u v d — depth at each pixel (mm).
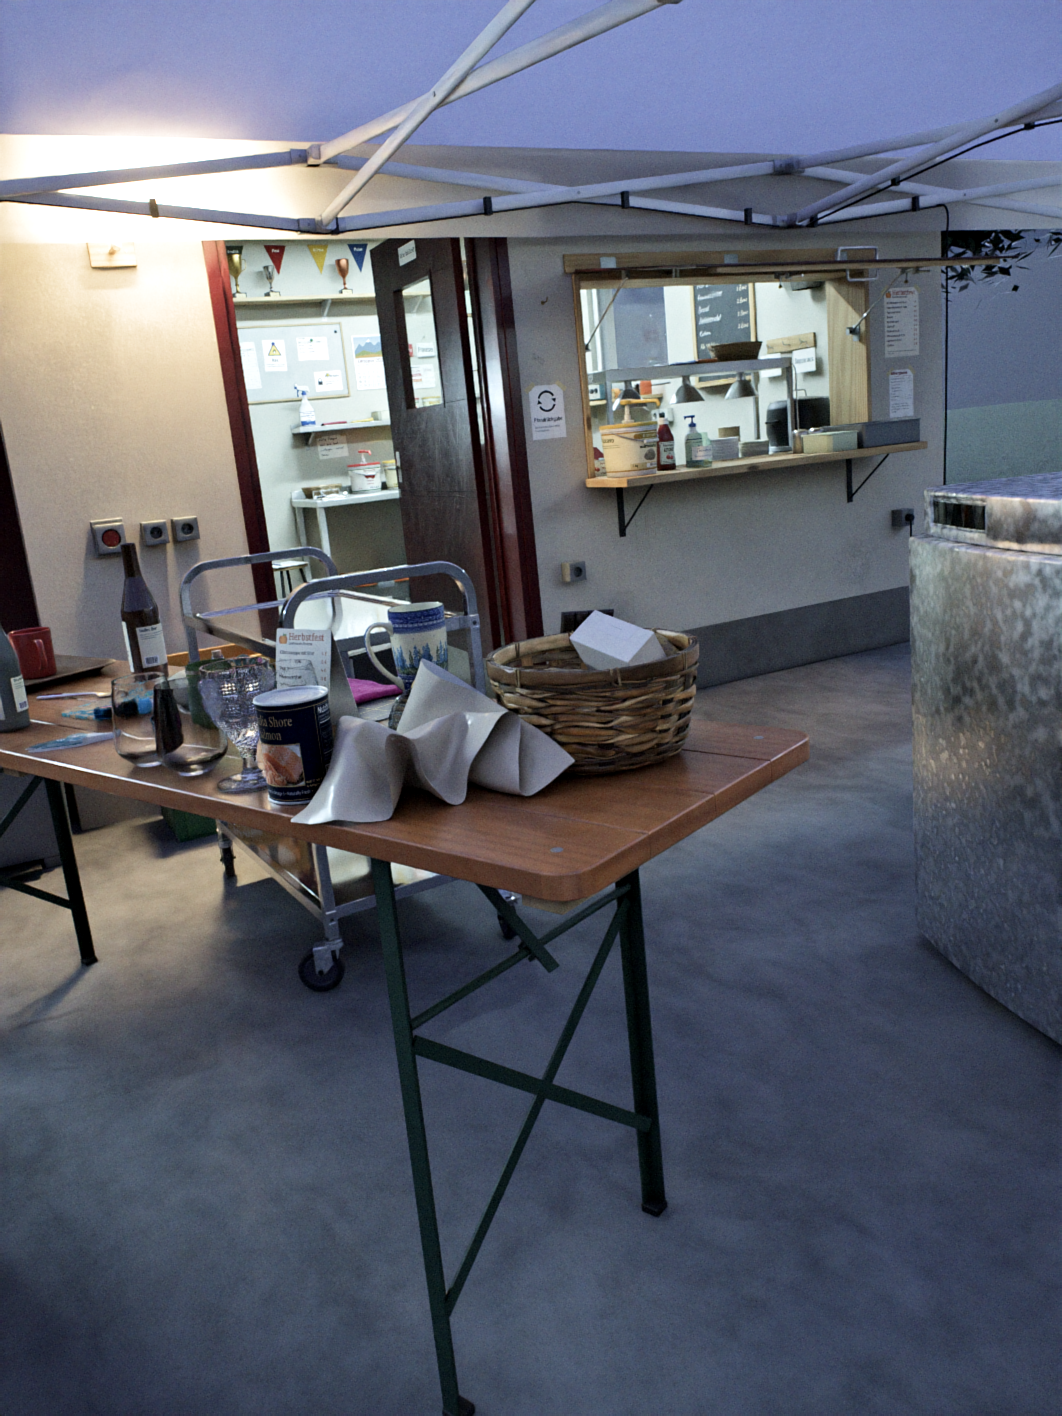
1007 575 1878
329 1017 2347
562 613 1427
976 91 4145
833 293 5055
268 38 2956
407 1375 1427
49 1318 1584
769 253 4629
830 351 5140
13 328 3412
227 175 3426
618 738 1229
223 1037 2308
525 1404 1368
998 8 3640
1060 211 5034
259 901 2997
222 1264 1657
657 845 1089
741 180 4284
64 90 2980
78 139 3223
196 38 2884
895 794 3327
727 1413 1328
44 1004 2531
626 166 4045
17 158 3166
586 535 4456
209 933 2825
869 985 2262
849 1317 1449
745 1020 2178
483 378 4286
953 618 2060
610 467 4285
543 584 4402
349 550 7843
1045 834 1883
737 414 6244
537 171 3900
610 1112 1561
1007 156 4842
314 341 7492
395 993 1223
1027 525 1856
